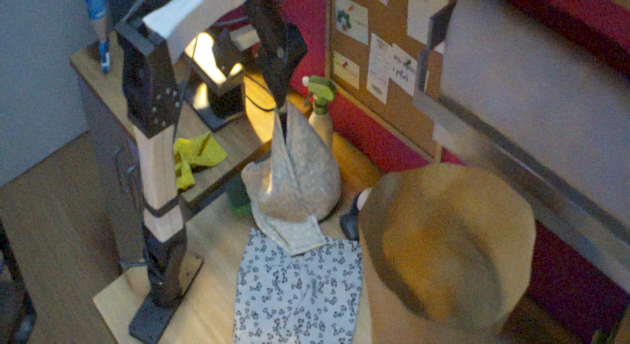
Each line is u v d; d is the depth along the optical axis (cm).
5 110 250.1
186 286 118.0
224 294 118.3
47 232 247.8
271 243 126.2
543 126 83.8
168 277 109.4
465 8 89.5
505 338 112.0
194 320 114.3
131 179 164.3
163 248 106.5
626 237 79.1
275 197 124.3
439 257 97.2
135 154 152.8
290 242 124.1
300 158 122.5
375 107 133.4
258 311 115.5
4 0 229.6
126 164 162.8
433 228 94.7
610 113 75.7
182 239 110.0
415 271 98.7
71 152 280.3
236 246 126.1
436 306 101.0
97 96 157.4
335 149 145.6
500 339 111.9
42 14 245.9
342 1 128.3
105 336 216.2
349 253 124.8
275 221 127.8
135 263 113.2
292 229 127.1
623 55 84.6
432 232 95.2
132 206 174.1
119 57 166.6
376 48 125.7
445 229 94.6
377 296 78.2
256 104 152.1
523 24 84.8
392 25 119.6
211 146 142.5
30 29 244.3
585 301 107.9
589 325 109.1
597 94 76.9
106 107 154.3
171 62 90.2
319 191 126.2
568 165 82.8
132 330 111.1
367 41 127.1
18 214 254.0
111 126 161.0
